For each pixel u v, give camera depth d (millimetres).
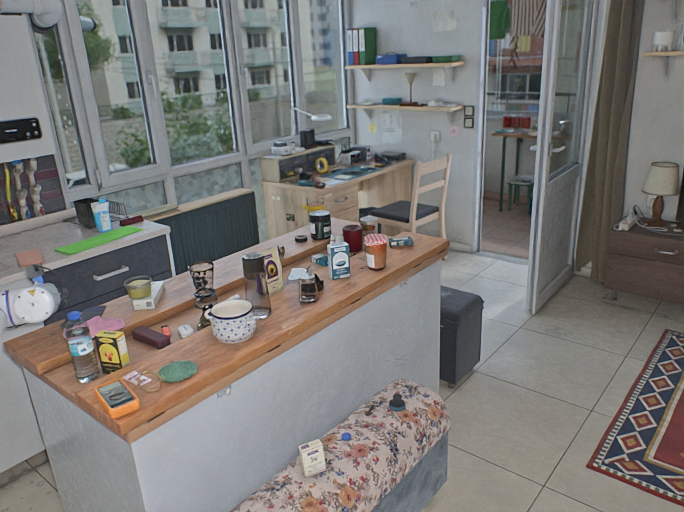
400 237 2456
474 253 4653
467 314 2744
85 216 2718
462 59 4222
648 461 2297
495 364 3054
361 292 2032
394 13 4469
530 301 3576
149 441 1457
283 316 1851
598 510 2083
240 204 3955
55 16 2805
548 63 3074
